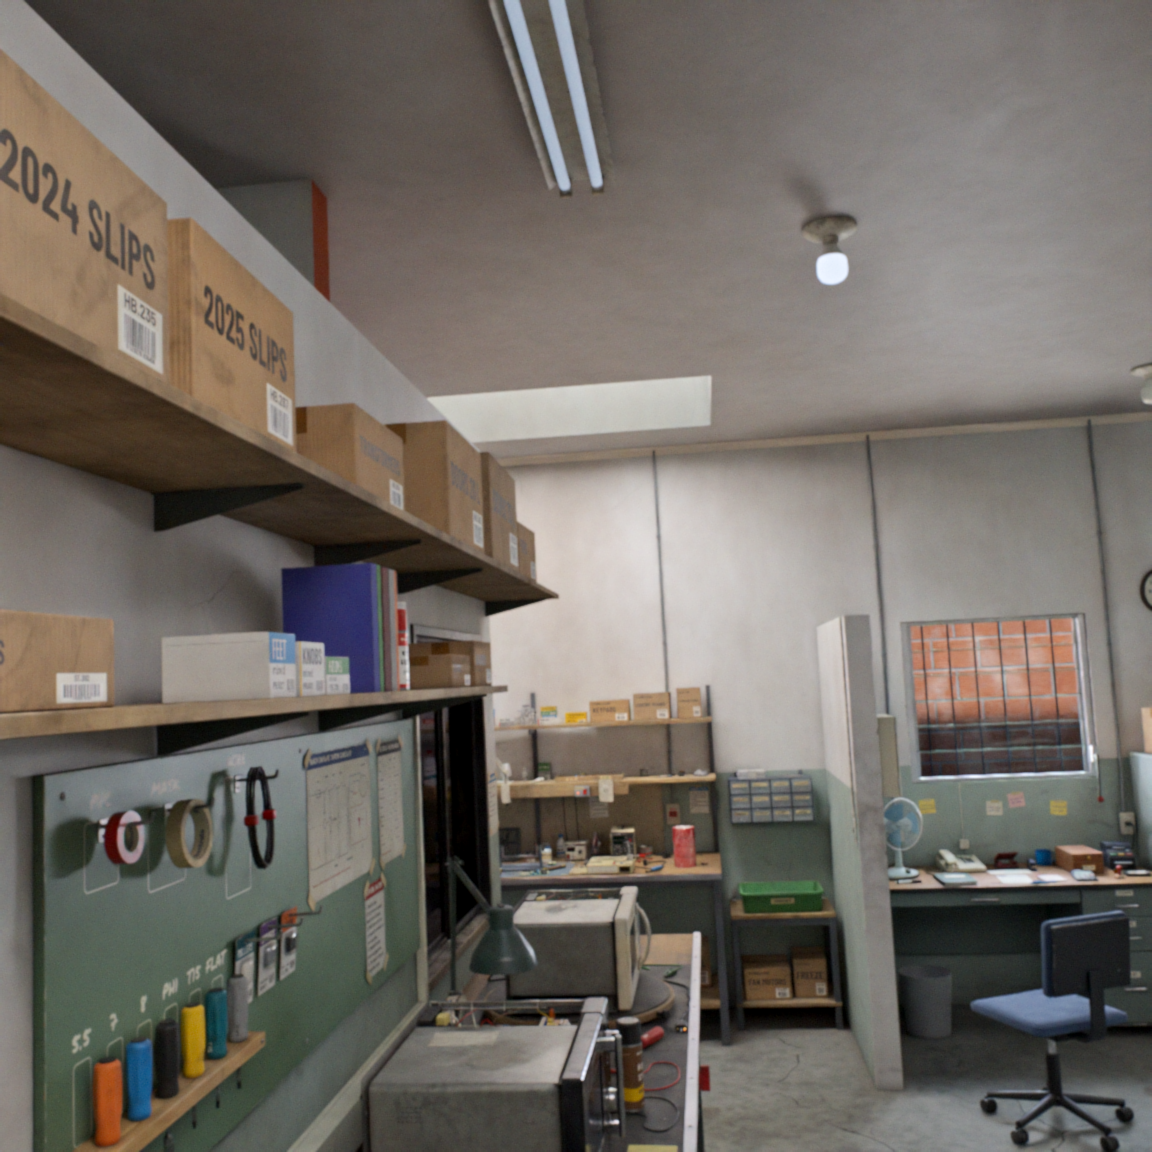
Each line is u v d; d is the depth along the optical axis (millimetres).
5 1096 1270
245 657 1486
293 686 1572
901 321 4312
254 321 1453
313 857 2237
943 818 6122
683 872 5625
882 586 6267
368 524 2109
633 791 6322
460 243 3347
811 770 6228
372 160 2795
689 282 3772
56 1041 1346
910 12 2269
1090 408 5989
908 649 6269
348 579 2010
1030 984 5996
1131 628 6090
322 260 2931
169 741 1657
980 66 2488
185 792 1712
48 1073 1326
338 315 2655
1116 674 6079
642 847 6166
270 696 1480
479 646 2915
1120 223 3434
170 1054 1532
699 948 3875
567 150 2732
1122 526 6142
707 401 5970
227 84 2416
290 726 2200
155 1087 1572
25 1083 1307
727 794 6271
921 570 6250
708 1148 4349
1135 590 6105
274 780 2063
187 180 1878
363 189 2954
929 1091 4821
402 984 2865
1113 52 2456
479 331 4191
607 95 2536
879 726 5009
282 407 1540
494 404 6109
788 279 3789
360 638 1998
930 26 2322
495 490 3096
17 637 969
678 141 2771
